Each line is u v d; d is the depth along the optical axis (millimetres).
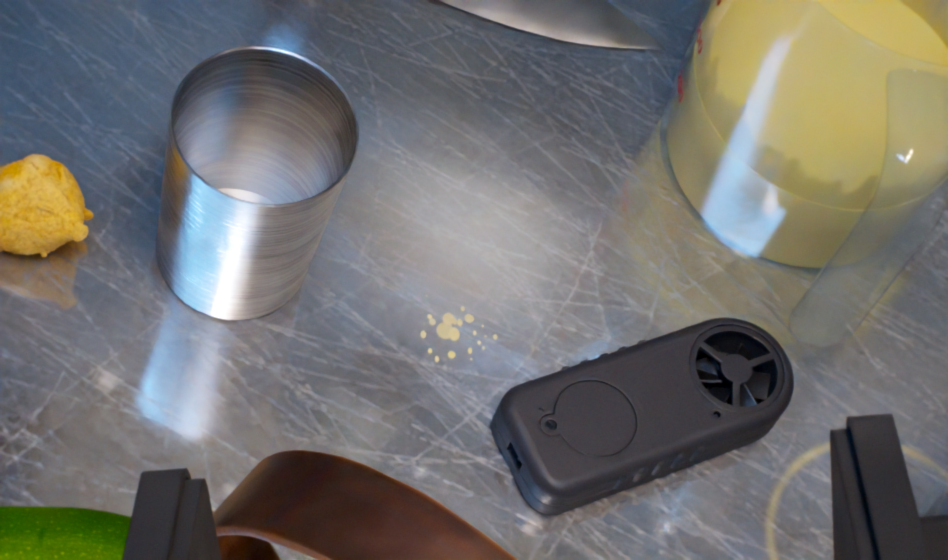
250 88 806
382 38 902
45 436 797
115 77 870
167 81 873
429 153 882
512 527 816
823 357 874
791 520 839
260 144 831
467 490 819
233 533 518
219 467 804
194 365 821
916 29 894
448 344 845
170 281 828
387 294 849
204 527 283
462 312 852
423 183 875
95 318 821
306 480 519
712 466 843
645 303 870
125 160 854
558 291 864
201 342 825
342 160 797
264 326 833
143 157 856
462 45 908
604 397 825
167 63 877
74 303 823
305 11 901
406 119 887
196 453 805
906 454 861
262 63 795
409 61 899
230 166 842
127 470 797
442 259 861
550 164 890
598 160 895
